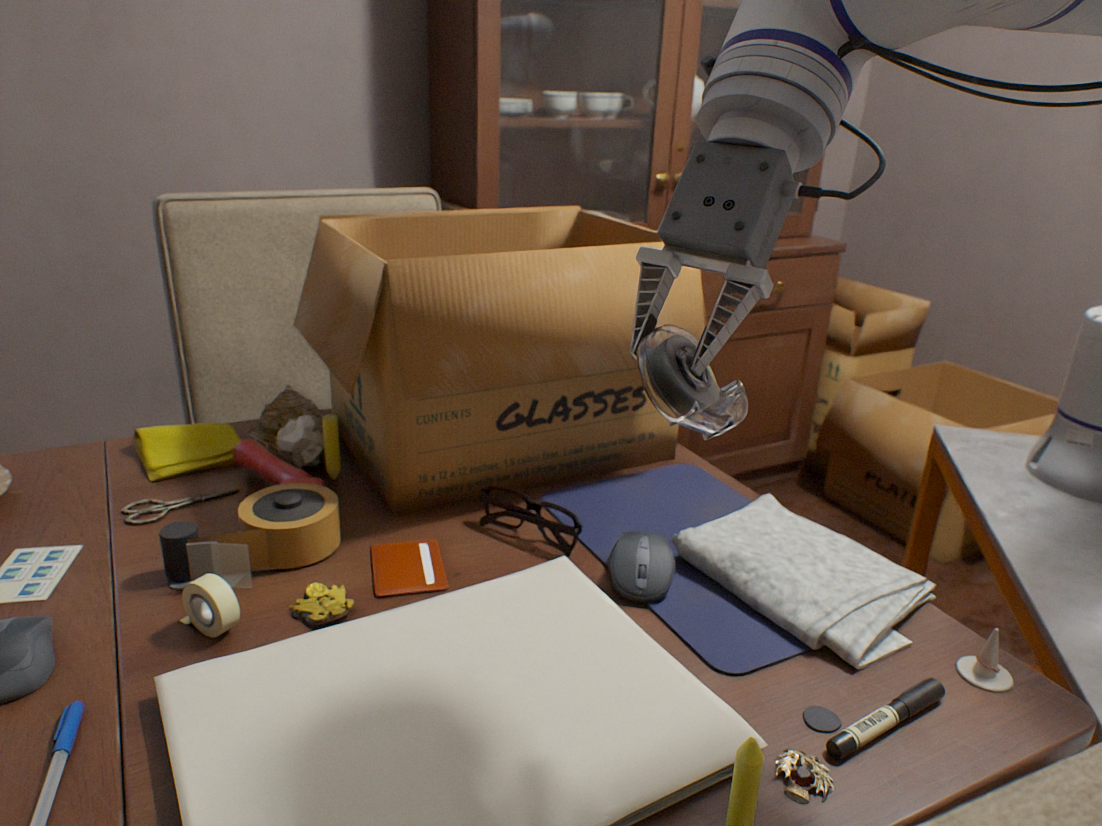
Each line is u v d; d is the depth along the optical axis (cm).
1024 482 138.7
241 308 130.0
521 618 77.2
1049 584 110.0
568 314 96.3
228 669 69.3
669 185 229.3
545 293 94.8
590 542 93.3
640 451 112.3
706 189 57.1
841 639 75.7
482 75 194.2
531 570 85.0
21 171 189.4
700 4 214.3
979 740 67.6
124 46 190.1
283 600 81.7
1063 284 245.9
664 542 86.4
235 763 60.2
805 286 251.1
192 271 125.6
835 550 88.3
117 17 187.7
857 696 71.8
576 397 103.9
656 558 84.4
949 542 234.2
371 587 84.2
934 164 277.5
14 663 68.3
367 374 99.8
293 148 214.1
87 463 108.4
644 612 81.9
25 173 189.9
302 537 85.6
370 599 82.3
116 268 204.9
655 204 229.3
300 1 203.3
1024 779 23.8
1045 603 105.9
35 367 204.3
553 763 61.1
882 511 252.8
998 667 75.8
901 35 53.7
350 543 92.0
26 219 192.9
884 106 291.6
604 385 105.4
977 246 268.0
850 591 80.5
